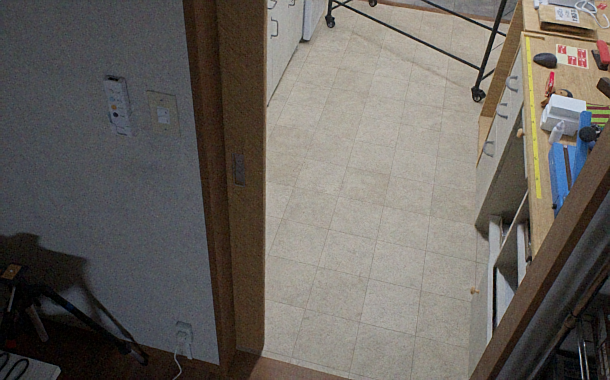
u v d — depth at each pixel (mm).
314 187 2877
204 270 1708
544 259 1389
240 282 1926
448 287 2469
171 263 1728
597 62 2281
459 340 2285
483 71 3343
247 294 1964
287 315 2332
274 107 3344
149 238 1668
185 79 1234
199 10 1128
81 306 2062
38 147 1515
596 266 1299
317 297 2402
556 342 1454
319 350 2225
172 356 2131
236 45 1292
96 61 1263
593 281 1286
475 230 2716
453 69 3728
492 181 2506
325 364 2183
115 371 2125
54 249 1844
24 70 1337
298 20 3571
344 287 2445
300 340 2253
